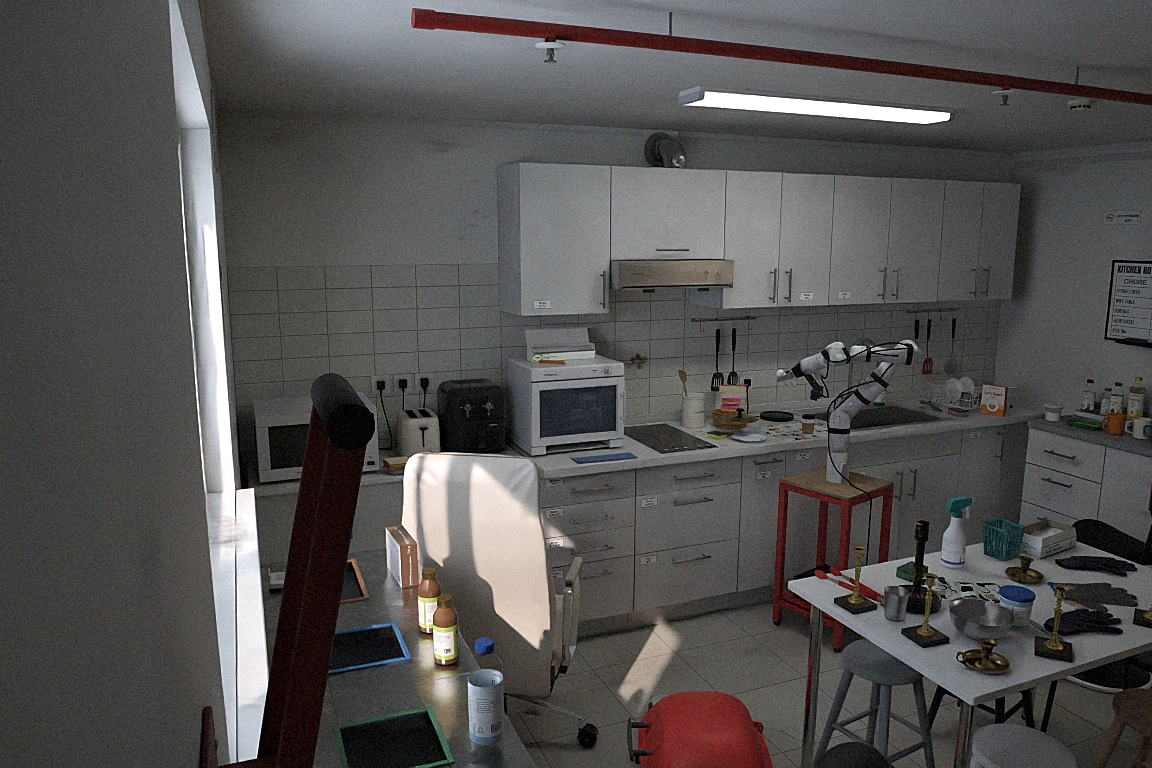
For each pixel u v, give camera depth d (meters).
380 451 3.759
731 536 3.949
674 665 3.561
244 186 3.417
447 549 2.618
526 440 3.711
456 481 2.563
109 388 0.316
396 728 1.613
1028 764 2.162
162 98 0.651
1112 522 4.018
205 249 2.095
